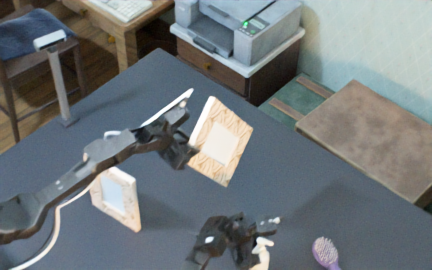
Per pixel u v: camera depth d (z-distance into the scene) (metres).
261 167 2.130
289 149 2.181
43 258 1.901
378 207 2.029
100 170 1.507
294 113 2.792
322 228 1.977
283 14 2.730
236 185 2.081
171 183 2.084
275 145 2.192
